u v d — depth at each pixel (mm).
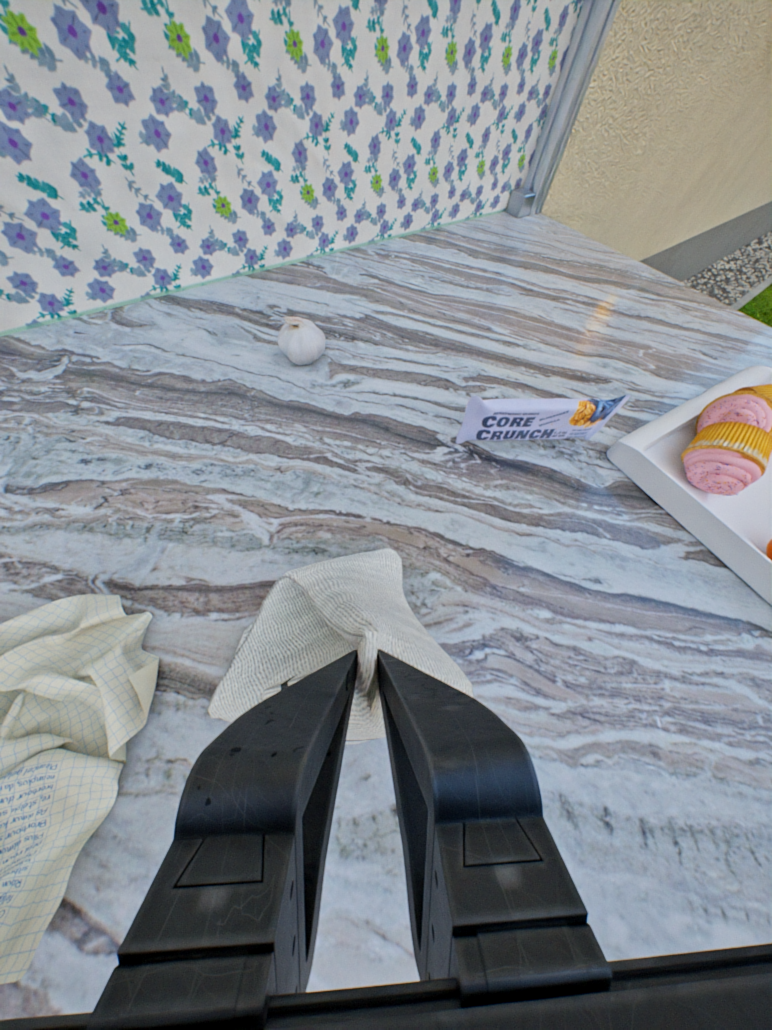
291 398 350
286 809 54
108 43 276
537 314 491
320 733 69
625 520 312
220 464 299
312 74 368
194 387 345
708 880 187
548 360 433
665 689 238
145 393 333
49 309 364
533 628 251
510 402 301
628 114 821
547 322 482
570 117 591
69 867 156
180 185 363
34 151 289
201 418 324
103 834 173
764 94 1195
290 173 418
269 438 320
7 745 166
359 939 163
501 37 462
